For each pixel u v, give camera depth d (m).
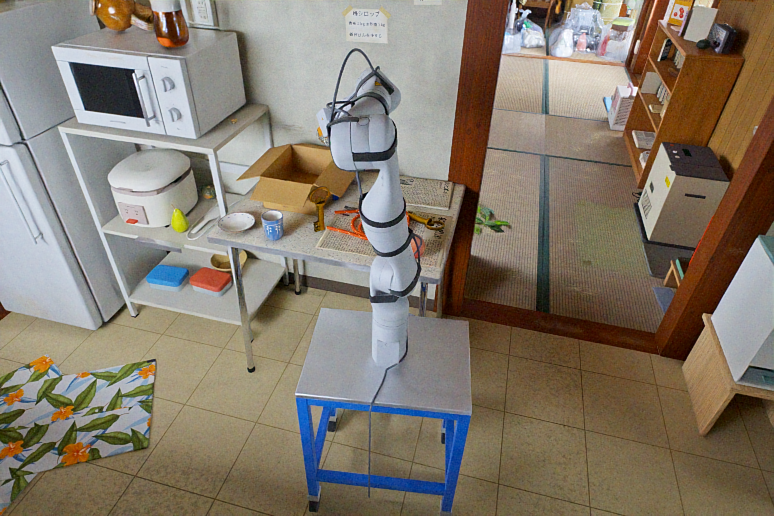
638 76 5.376
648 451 1.825
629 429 1.897
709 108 3.002
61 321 2.193
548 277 2.612
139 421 1.866
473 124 1.798
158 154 2.030
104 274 2.162
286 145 1.902
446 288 2.273
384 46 1.725
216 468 1.731
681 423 1.924
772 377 1.654
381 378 1.314
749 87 2.717
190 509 1.618
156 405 1.928
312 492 1.559
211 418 1.889
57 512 1.600
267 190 1.666
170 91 1.580
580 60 5.798
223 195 1.755
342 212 1.750
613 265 2.709
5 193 1.793
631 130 4.018
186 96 1.577
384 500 1.657
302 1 1.707
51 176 1.820
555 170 3.582
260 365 2.097
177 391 1.982
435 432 1.865
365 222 0.992
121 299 2.293
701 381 1.945
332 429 1.818
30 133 1.710
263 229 1.665
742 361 1.683
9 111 1.637
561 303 2.454
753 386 1.693
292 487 1.684
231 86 1.814
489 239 2.874
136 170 1.917
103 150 2.037
